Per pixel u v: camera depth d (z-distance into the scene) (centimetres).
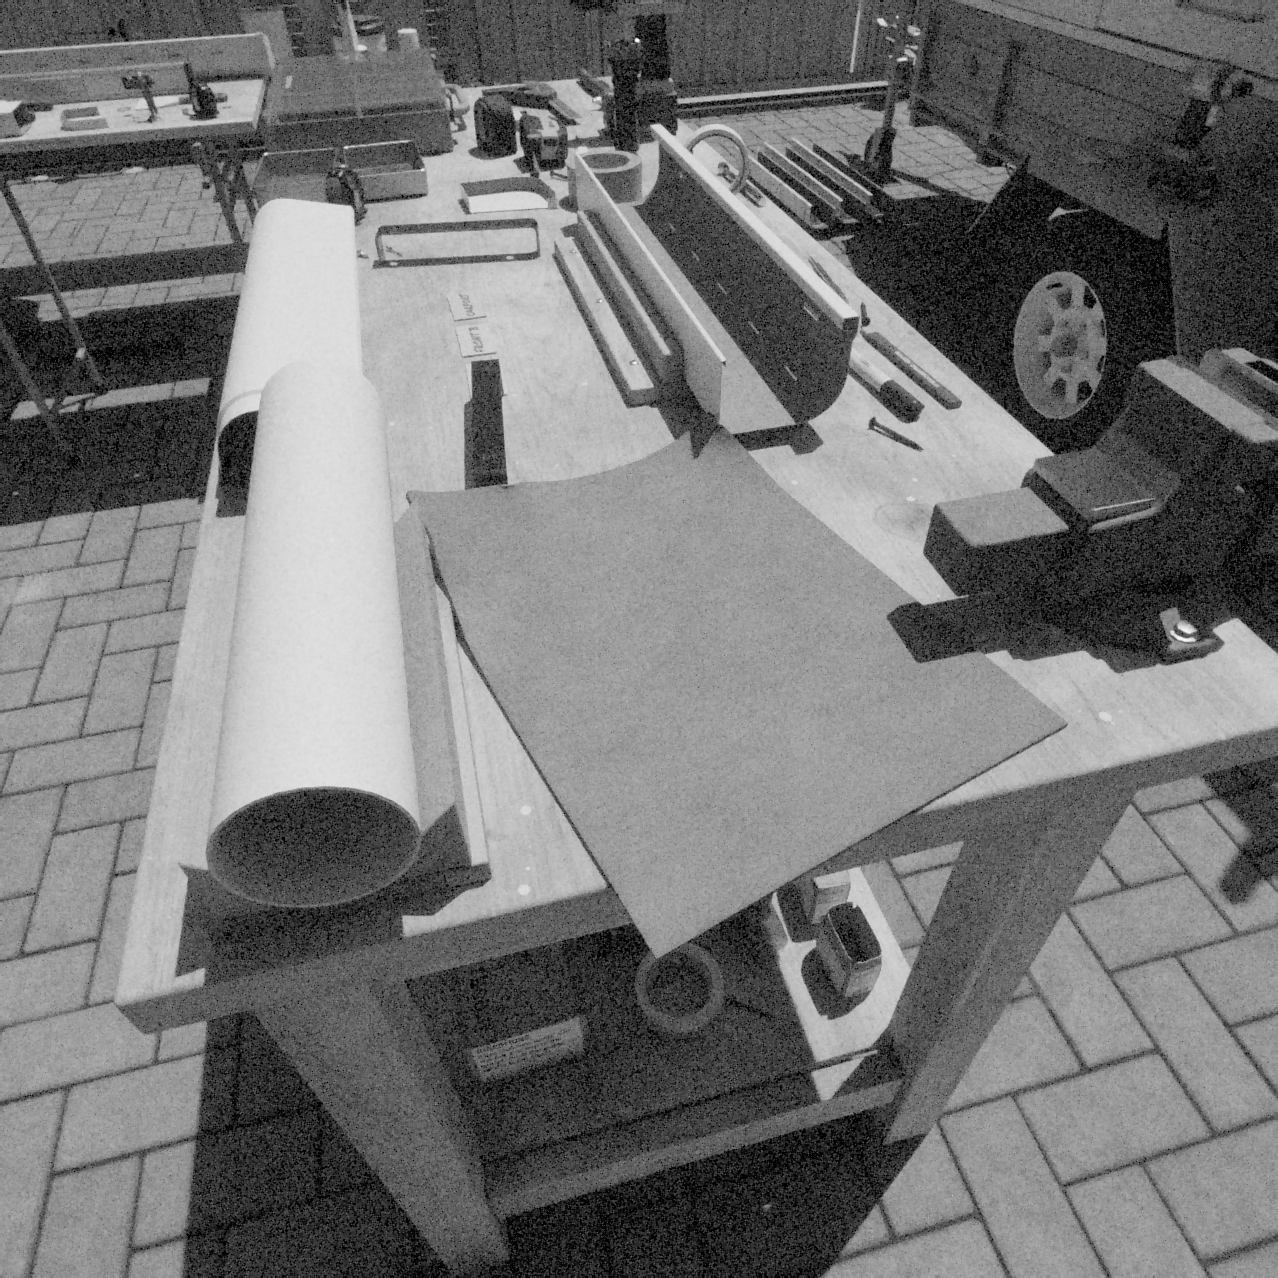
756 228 84.6
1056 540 53.9
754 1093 101.9
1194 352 174.9
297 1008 55.6
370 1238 109.4
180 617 194.3
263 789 36.3
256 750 37.9
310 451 55.0
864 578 62.6
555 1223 110.1
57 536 217.0
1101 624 57.2
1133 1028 125.9
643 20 137.0
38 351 292.1
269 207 99.8
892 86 370.9
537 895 45.4
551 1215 110.7
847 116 484.4
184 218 384.9
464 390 84.5
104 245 362.7
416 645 50.4
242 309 81.2
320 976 44.5
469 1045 94.0
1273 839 147.9
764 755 51.2
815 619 59.6
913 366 84.8
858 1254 107.5
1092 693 54.7
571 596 61.8
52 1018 130.2
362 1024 59.0
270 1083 122.9
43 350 282.9
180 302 318.8
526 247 111.3
